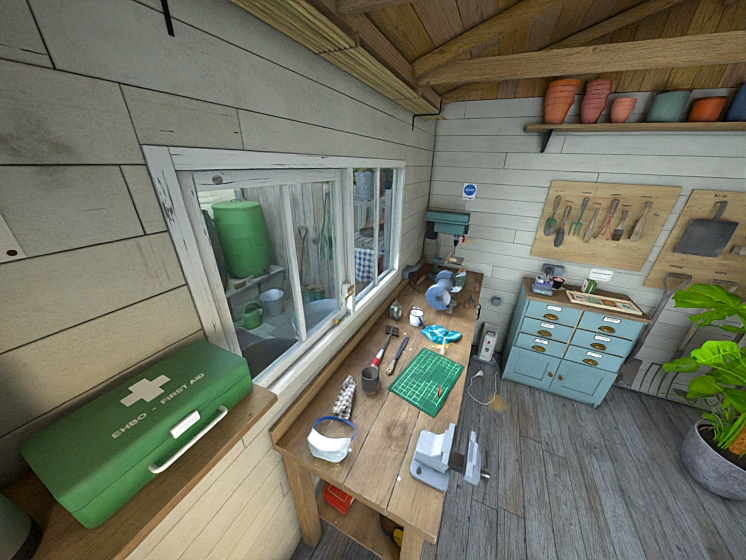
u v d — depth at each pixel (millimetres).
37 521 324
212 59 498
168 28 425
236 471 778
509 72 1203
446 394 1114
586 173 1805
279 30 617
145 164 439
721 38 917
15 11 294
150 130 433
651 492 1524
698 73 1427
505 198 2080
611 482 1569
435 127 2076
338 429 957
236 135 573
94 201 388
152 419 373
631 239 1751
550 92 1604
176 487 365
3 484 357
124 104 397
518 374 2207
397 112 1342
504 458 1688
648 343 2046
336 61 770
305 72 719
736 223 1528
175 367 467
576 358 1945
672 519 1404
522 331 2043
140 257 455
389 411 1033
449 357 1333
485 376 2347
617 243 1868
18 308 341
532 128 1668
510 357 2176
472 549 1278
